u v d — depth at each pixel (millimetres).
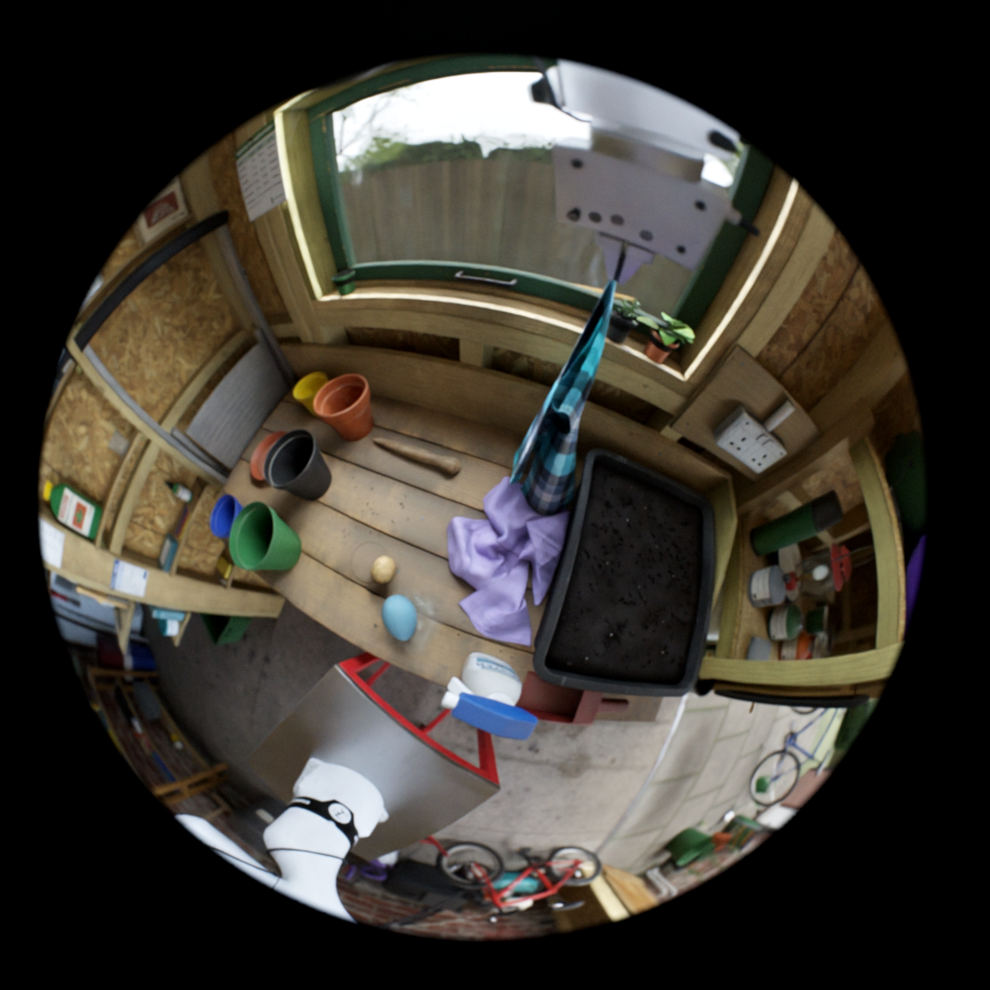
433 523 478
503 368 523
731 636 324
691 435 368
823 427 165
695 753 717
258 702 798
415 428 565
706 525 395
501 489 482
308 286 335
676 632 321
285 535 376
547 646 297
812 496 318
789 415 201
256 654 936
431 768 257
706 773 586
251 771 496
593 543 383
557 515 462
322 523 463
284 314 473
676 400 338
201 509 580
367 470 516
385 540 459
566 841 490
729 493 376
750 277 112
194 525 552
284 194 115
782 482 277
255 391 502
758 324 149
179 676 646
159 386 278
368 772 237
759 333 158
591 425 458
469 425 575
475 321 362
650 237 79
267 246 221
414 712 943
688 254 73
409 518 479
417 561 447
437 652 384
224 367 509
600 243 109
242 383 447
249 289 308
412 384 529
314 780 173
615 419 419
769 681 157
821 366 123
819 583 283
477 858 426
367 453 533
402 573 436
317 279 334
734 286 149
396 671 1029
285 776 186
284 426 561
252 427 537
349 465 519
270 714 783
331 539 451
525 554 429
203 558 606
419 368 478
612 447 485
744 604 334
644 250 95
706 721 827
